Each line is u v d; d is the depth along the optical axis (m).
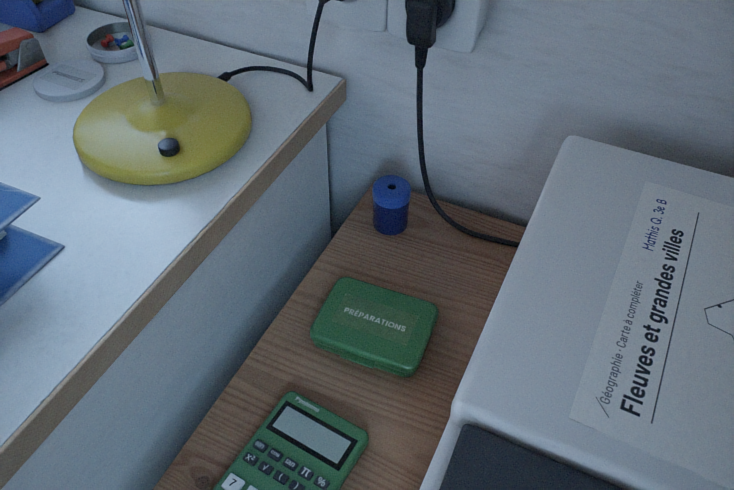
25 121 0.584
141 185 0.523
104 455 0.486
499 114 0.611
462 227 0.651
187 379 0.568
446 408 0.517
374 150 0.715
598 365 0.344
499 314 0.370
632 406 0.327
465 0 0.507
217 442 0.495
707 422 0.321
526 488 0.307
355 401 0.520
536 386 0.336
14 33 0.623
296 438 0.483
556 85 0.565
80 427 0.447
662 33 0.496
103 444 0.480
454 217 0.672
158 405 0.536
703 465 0.305
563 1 0.513
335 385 0.531
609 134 0.574
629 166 0.465
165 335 0.510
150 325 0.486
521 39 0.550
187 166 0.514
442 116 0.642
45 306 0.436
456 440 0.340
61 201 0.509
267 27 0.665
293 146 0.578
